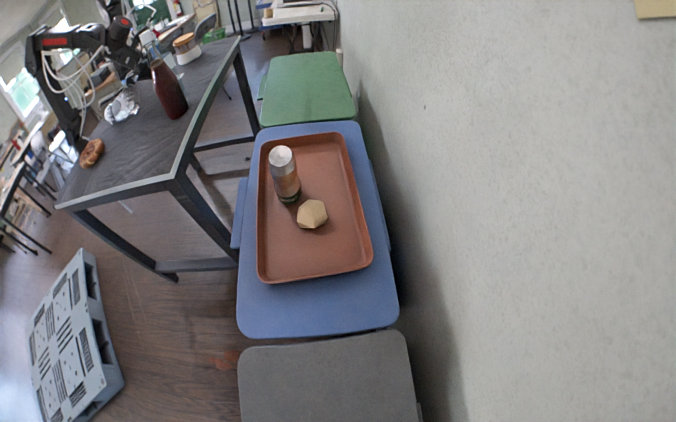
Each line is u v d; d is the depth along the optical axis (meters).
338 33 1.416
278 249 0.425
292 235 0.441
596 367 0.085
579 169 0.125
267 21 1.168
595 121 0.098
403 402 0.292
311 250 0.426
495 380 0.232
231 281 1.062
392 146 0.656
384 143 0.731
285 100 0.685
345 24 1.118
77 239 1.079
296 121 0.626
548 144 0.159
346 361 0.330
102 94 0.995
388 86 0.615
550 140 0.155
